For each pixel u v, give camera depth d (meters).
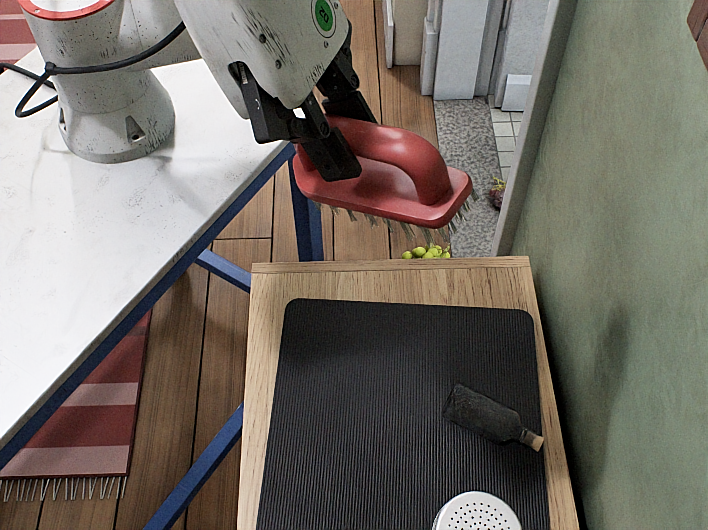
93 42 0.866
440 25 1.844
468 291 0.909
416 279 0.919
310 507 0.763
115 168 0.993
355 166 0.537
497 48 1.911
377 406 0.823
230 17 0.451
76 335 0.855
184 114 1.047
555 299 0.883
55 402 0.845
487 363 0.851
